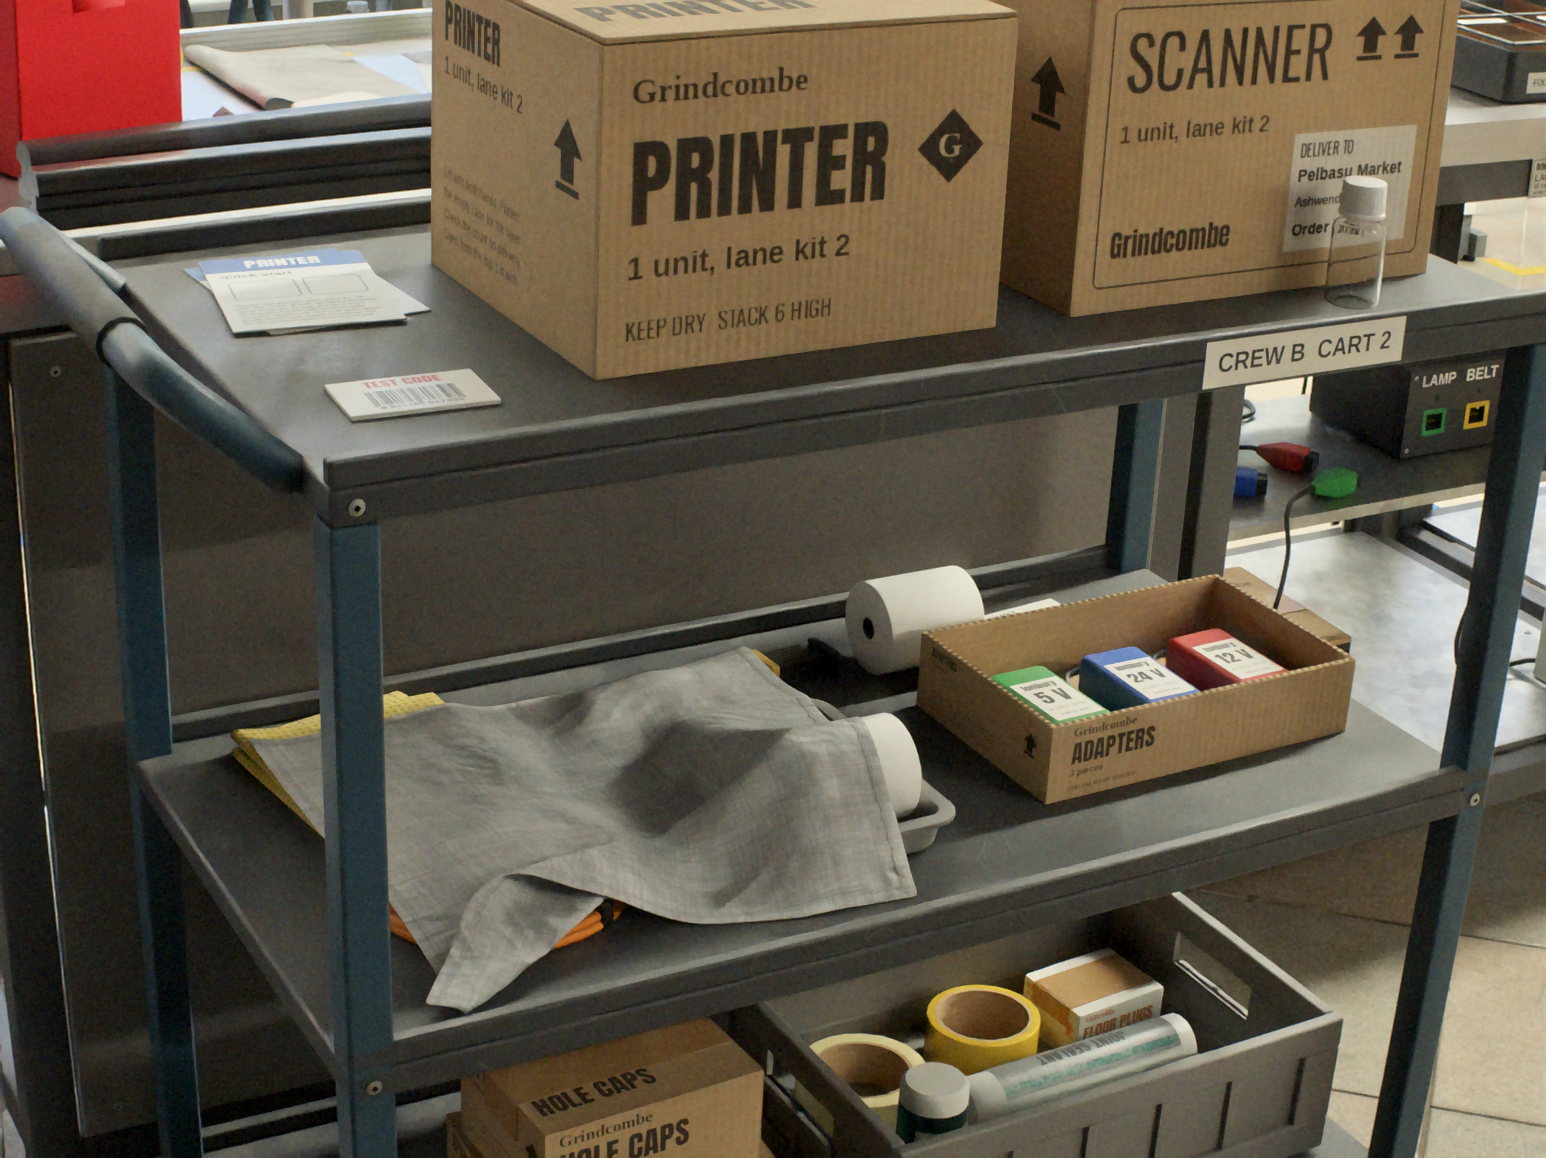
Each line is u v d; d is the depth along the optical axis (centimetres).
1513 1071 245.1
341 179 193.5
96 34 196.5
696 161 146.5
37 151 189.4
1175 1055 209.0
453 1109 204.8
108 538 184.4
